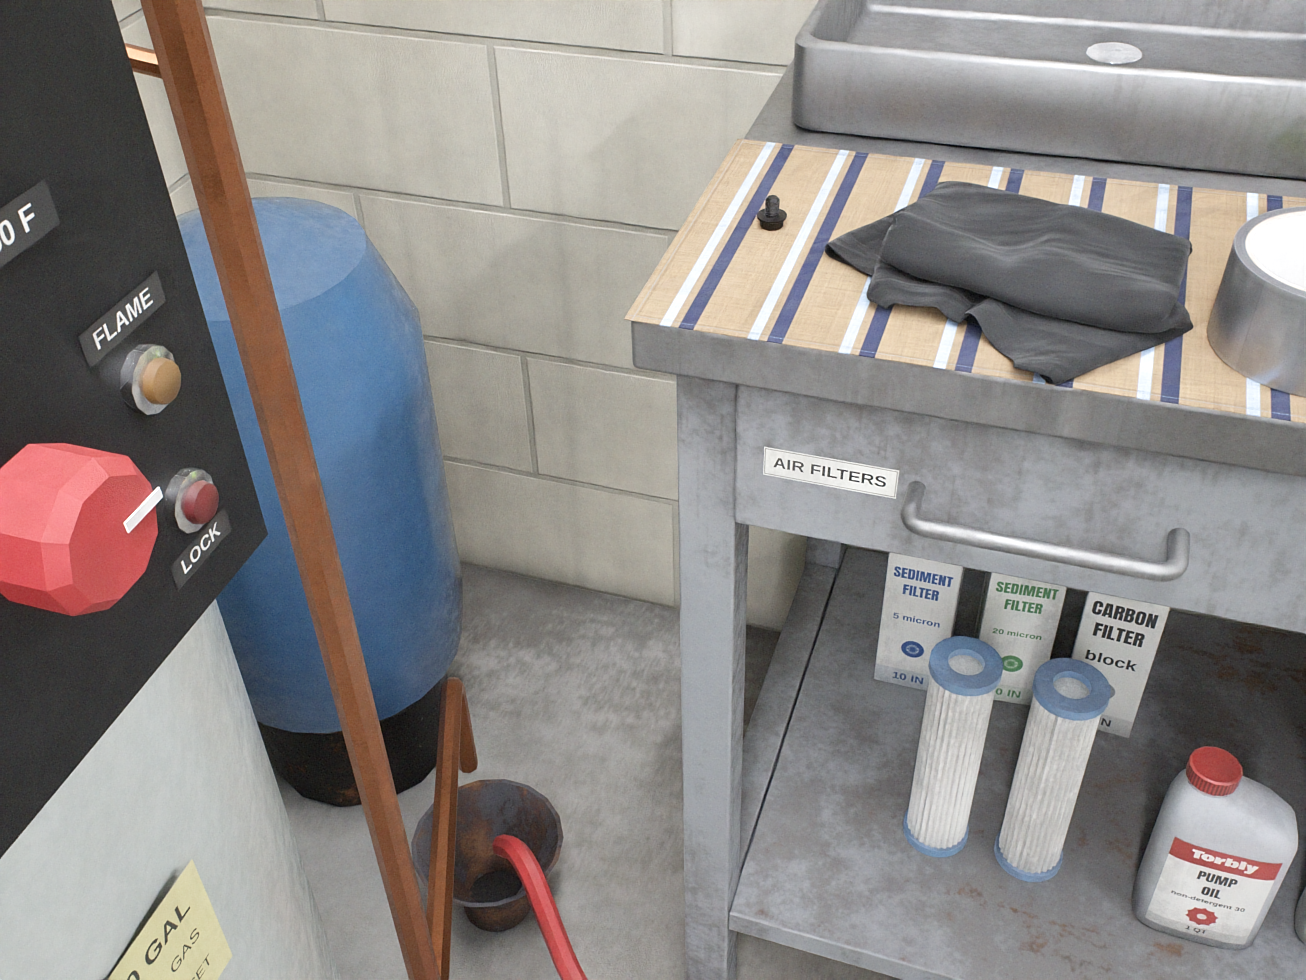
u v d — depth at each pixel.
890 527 0.895
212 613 0.665
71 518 0.301
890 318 0.828
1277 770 1.386
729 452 0.914
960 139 0.997
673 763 1.696
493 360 1.723
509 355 1.708
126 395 0.368
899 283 0.835
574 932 1.518
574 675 1.818
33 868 0.468
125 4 1.510
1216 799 1.132
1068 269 0.803
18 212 0.320
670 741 1.723
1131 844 1.324
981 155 0.993
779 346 0.817
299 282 1.227
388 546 1.387
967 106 0.980
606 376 1.676
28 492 0.301
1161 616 1.306
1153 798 1.364
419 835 1.486
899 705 1.470
